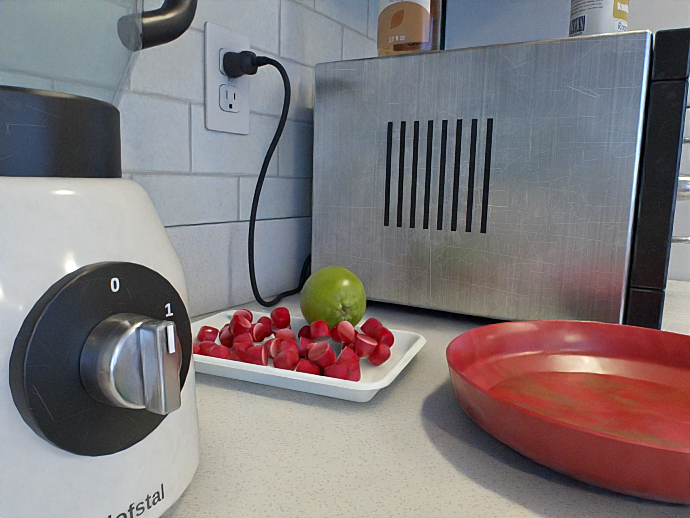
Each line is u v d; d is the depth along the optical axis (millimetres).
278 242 701
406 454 303
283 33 688
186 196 578
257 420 341
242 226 639
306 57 735
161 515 224
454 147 563
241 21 621
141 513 212
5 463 176
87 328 188
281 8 679
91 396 190
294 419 344
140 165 524
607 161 490
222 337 477
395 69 587
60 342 179
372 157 614
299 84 727
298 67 722
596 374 423
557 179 514
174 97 551
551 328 446
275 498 257
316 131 649
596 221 500
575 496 264
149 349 183
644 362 424
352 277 473
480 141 548
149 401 187
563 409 355
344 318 456
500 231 548
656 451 232
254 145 663
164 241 241
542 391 386
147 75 520
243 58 579
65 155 205
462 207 566
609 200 493
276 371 378
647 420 340
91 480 194
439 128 569
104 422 195
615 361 432
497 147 540
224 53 594
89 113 213
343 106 626
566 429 252
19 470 178
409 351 428
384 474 281
